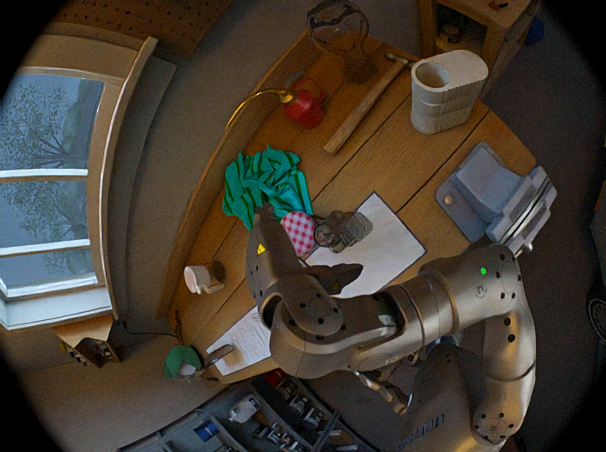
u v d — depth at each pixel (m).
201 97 0.345
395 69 0.299
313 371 0.104
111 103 0.245
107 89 0.209
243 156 0.547
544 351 0.463
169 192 0.491
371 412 1.219
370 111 0.361
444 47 0.479
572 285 0.387
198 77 0.299
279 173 0.453
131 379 0.809
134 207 0.422
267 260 0.158
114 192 0.328
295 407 1.252
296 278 0.142
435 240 0.320
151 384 0.911
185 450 0.627
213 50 0.266
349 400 1.328
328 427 1.173
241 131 0.480
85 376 0.486
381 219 0.371
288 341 0.100
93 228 0.418
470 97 0.180
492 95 0.675
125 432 0.414
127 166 0.317
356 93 0.371
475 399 0.127
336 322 0.112
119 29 0.089
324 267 0.200
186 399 1.024
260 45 0.316
